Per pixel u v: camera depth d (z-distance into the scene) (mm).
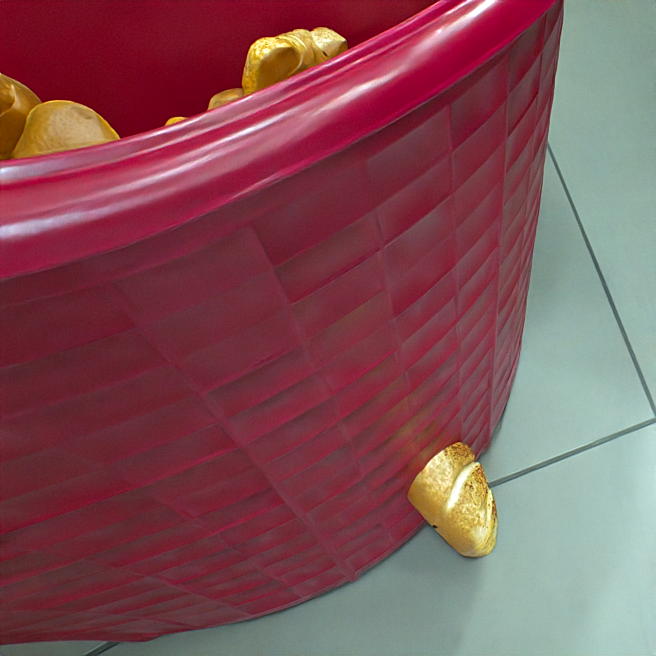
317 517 315
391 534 385
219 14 522
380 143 201
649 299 563
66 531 238
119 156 140
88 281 165
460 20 183
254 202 178
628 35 844
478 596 406
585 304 557
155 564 282
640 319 548
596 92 760
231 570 314
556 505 444
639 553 426
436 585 409
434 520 365
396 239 233
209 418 224
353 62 167
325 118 158
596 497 449
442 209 248
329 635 389
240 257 187
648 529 436
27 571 252
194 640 388
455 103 223
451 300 291
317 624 392
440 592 406
